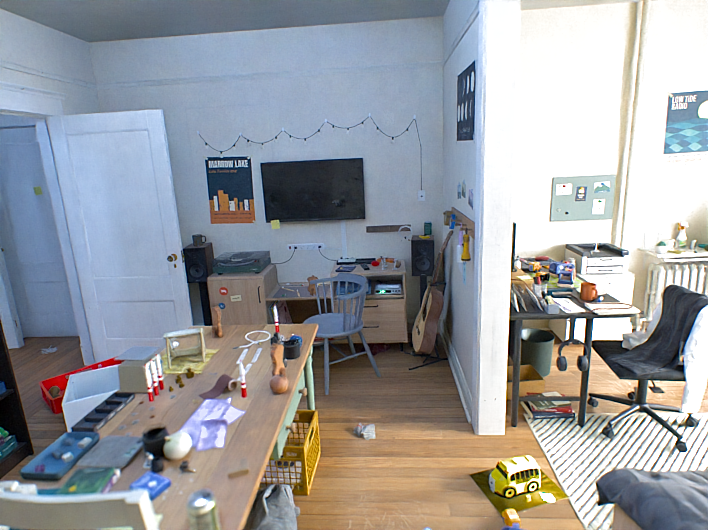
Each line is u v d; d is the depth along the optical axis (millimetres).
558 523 1981
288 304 4180
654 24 3464
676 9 3429
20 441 2627
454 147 3192
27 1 2821
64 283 4363
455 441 2578
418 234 3989
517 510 2056
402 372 3430
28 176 4127
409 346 3884
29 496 973
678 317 2441
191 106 3860
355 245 4054
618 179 3758
